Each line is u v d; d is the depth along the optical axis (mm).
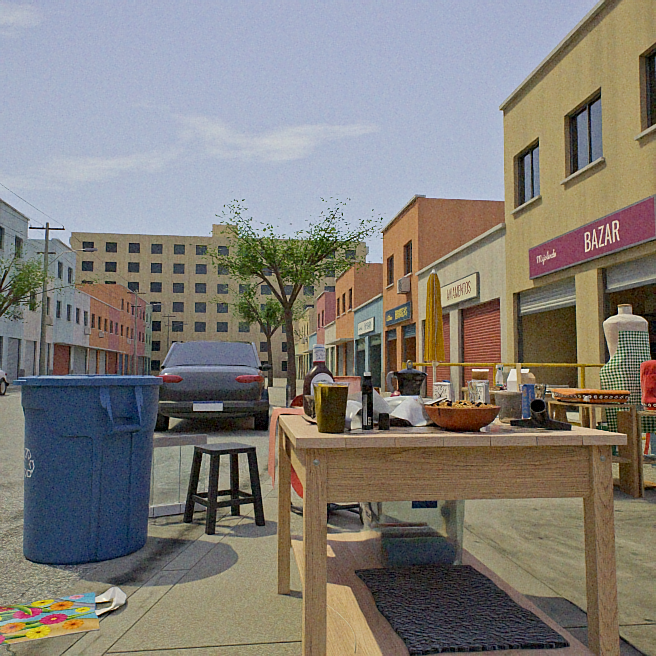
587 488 1467
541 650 1456
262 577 2601
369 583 1872
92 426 2796
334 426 1429
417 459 1417
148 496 3084
